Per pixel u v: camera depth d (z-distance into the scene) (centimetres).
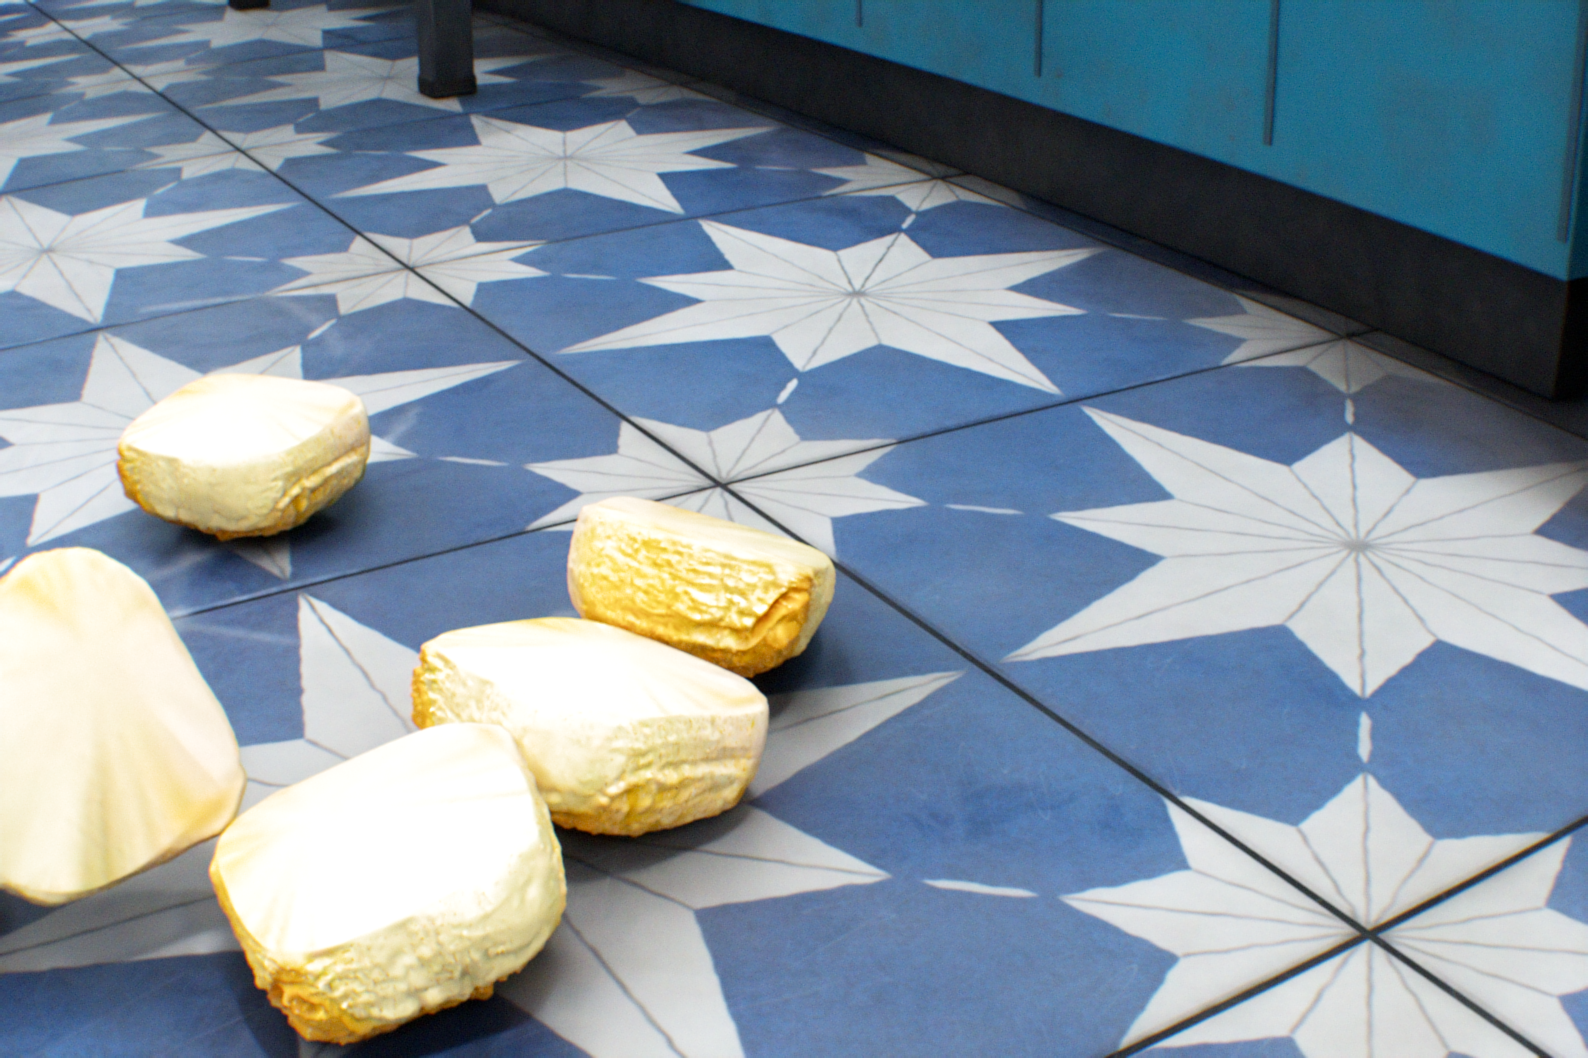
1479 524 62.0
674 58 129.5
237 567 59.4
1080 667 53.4
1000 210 96.7
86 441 69.3
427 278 87.1
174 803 39.8
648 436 69.4
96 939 41.5
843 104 112.5
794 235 92.5
